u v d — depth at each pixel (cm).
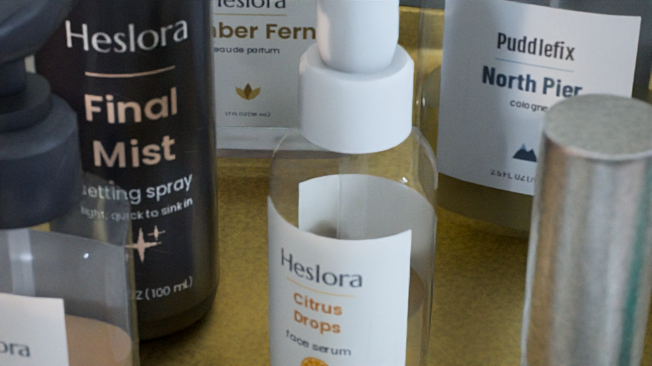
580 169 24.4
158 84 32.0
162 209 33.5
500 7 35.6
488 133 37.3
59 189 26.8
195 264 34.8
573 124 24.9
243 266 37.8
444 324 36.0
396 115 30.1
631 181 24.4
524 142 37.1
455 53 36.7
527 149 37.2
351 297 31.1
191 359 34.9
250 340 35.5
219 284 37.2
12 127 26.1
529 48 35.9
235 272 37.6
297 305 31.7
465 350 35.2
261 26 39.0
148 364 34.7
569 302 25.6
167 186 33.3
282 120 40.3
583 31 35.3
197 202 34.1
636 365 26.7
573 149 24.3
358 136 30.0
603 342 25.9
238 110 40.2
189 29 31.9
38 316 27.0
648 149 24.3
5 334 27.4
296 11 38.7
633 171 24.3
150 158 32.8
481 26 36.0
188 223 34.1
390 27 29.4
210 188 34.4
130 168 32.8
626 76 35.7
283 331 32.4
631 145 24.4
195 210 34.1
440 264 37.9
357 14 29.0
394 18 29.5
